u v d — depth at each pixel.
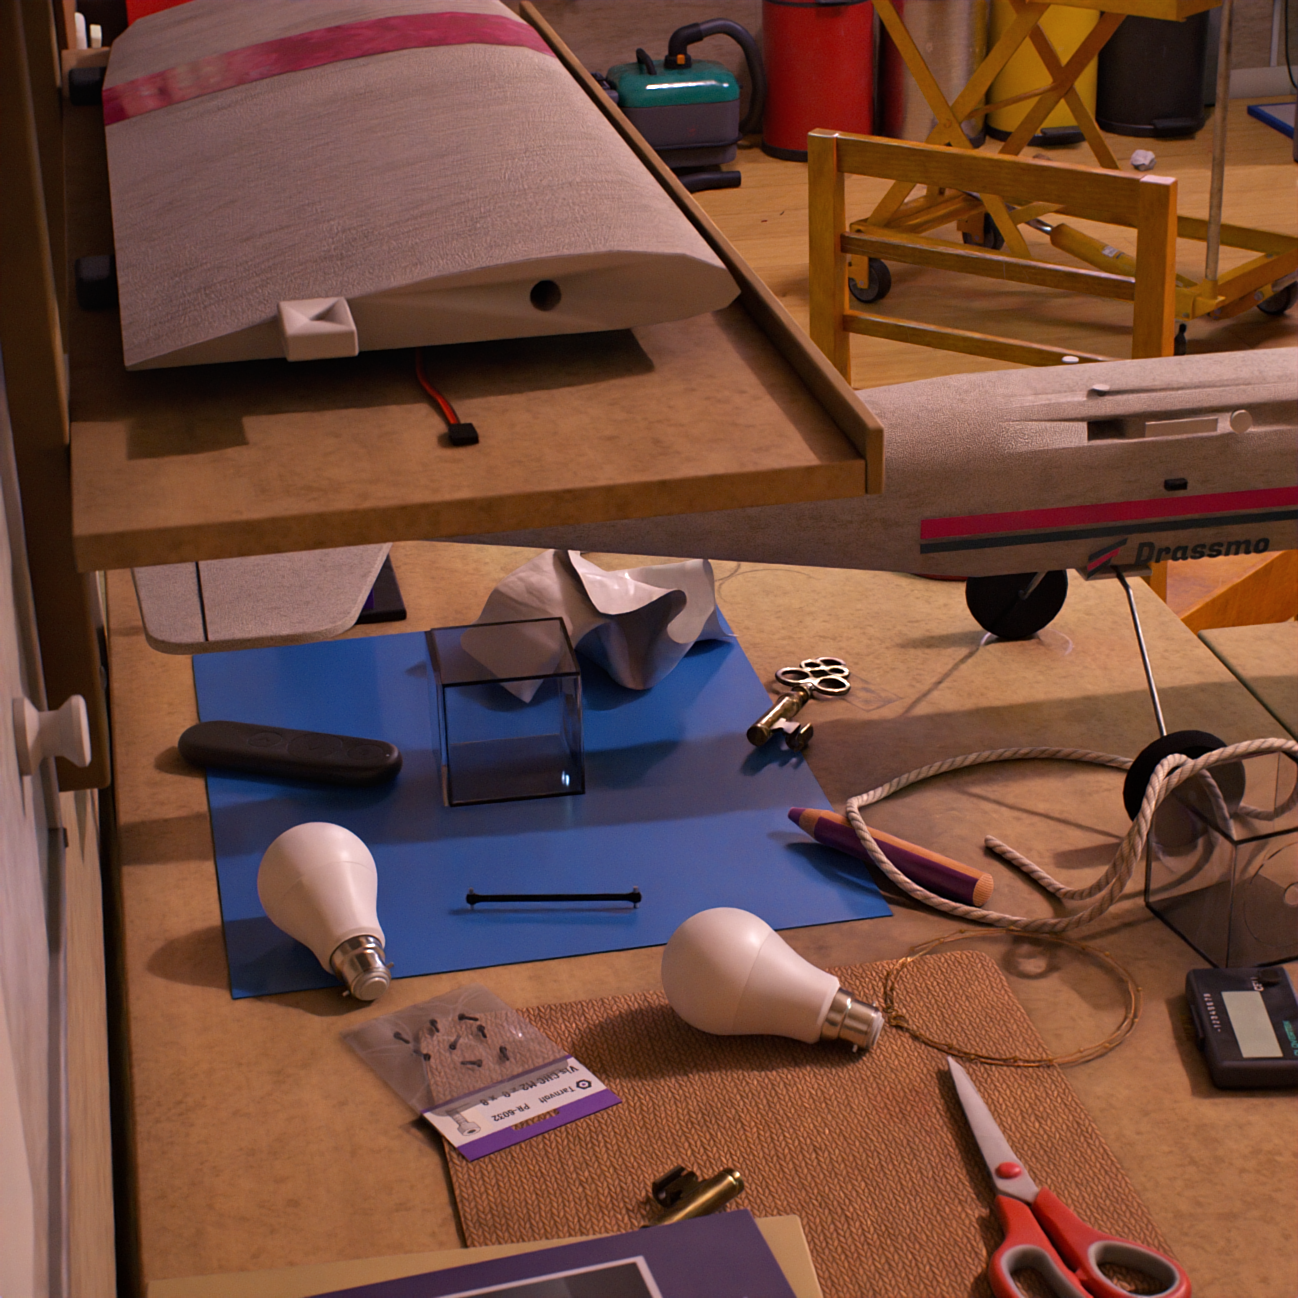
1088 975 1.334
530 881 1.428
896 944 1.365
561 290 0.874
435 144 1.012
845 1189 1.173
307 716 1.615
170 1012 1.320
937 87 4.744
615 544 1.442
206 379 0.884
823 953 1.358
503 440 0.826
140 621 1.751
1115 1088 1.244
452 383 0.876
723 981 1.252
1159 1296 1.086
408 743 1.579
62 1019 0.719
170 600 1.279
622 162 0.994
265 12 1.277
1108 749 1.557
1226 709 1.601
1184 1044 1.276
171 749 1.581
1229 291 4.597
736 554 1.456
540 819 1.491
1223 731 1.575
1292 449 1.483
